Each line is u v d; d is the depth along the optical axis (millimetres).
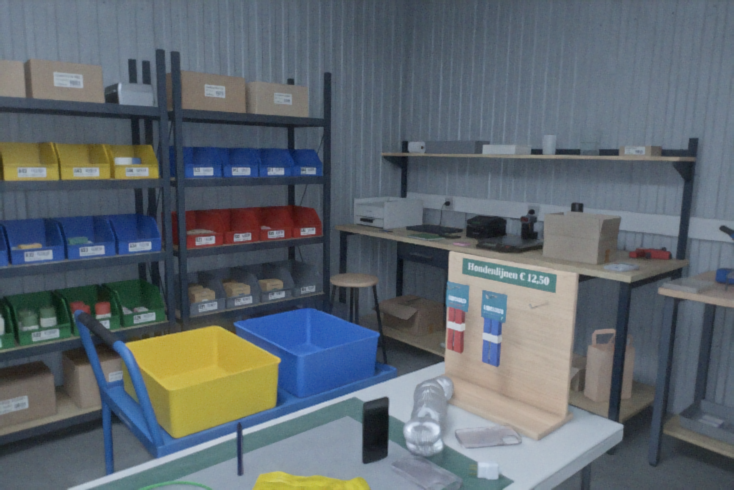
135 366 1277
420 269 4587
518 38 3694
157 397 1460
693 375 3076
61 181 2558
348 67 4102
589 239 2788
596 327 3471
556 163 3578
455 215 4248
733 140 2824
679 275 2966
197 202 3479
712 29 2851
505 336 1552
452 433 1389
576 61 3412
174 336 1788
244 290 3323
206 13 3356
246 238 3257
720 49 2828
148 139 3190
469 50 4002
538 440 1363
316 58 3910
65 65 2588
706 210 2950
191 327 3563
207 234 3082
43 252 2575
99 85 2690
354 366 1775
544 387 1477
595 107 3350
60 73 2580
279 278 3606
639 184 3198
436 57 4247
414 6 4359
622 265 2686
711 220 2904
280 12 3678
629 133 3208
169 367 1787
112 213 3157
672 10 2983
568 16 3425
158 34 3190
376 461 1252
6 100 2379
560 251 2909
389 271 4657
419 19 4340
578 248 2835
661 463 2650
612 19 3226
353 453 1284
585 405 2892
